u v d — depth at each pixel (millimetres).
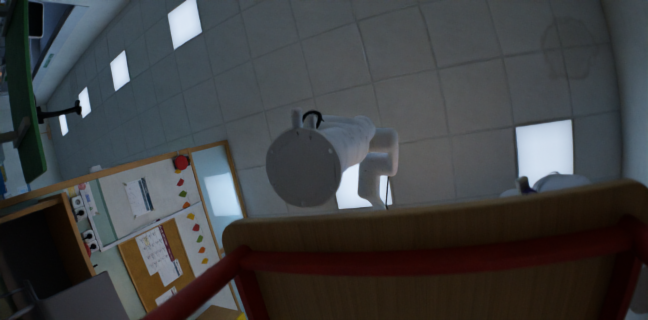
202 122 3351
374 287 364
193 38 3091
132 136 4191
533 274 250
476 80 1875
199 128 3400
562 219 222
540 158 1729
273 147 414
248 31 2736
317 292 414
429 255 297
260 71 2796
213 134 3311
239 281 431
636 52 872
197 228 2596
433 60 2006
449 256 280
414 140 2264
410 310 345
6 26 928
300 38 2505
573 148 1548
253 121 2992
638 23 754
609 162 1376
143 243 2026
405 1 1965
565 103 1519
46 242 1307
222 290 2752
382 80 2263
